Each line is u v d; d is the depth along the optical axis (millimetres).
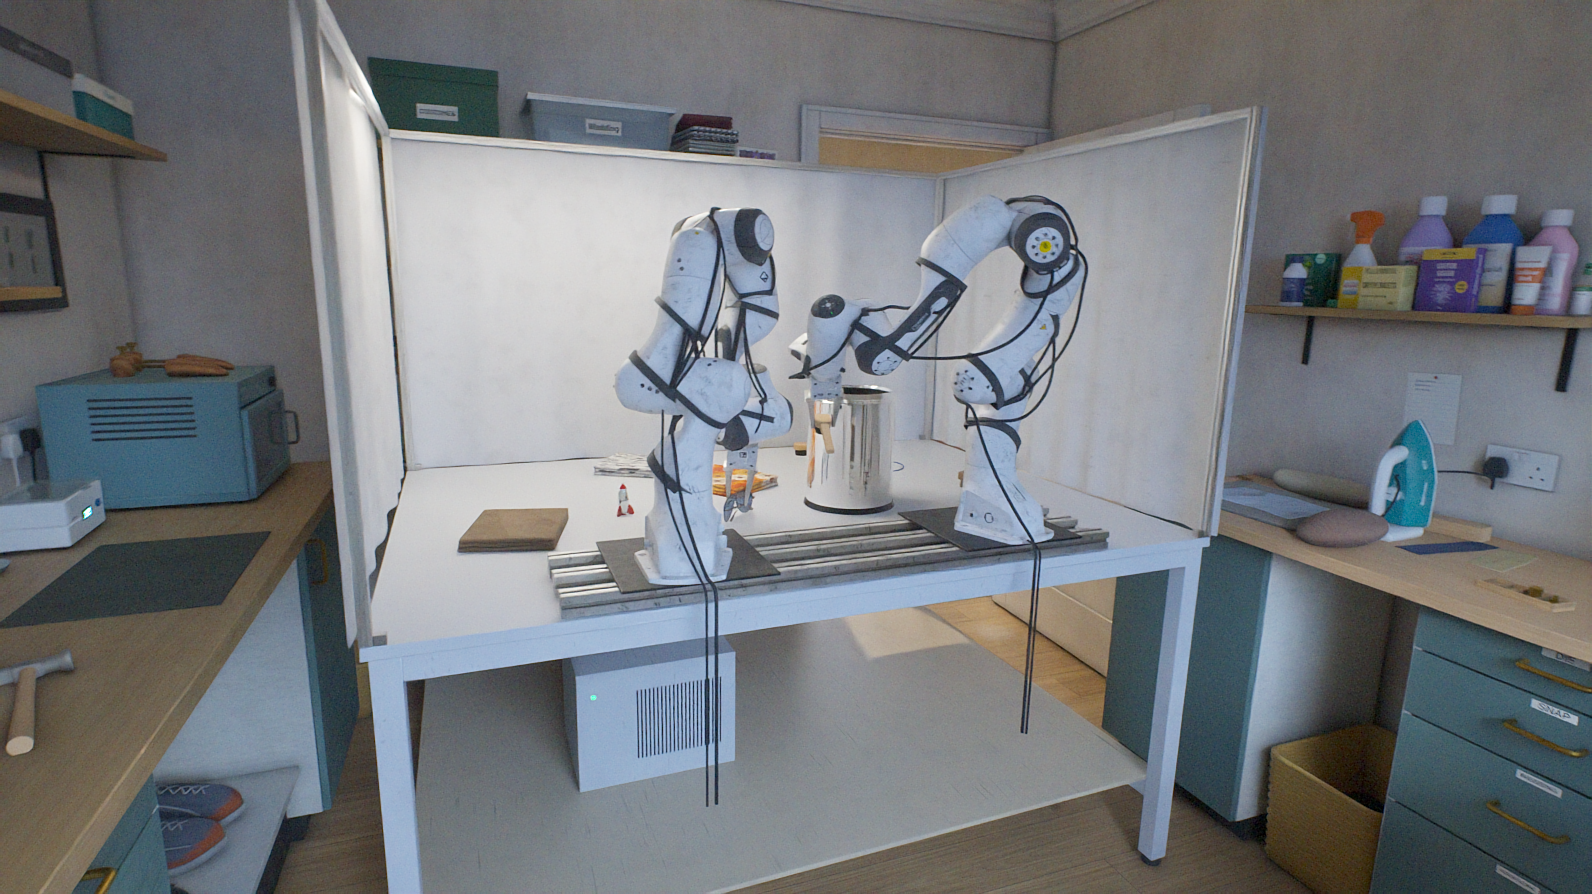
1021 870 2090
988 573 1716
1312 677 2177
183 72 2437
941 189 2927
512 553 1731
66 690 1104
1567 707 1473
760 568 1536
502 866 1732
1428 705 1688
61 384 1856
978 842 2192
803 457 2742
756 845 1813
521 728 2264
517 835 1830
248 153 2530
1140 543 1887
